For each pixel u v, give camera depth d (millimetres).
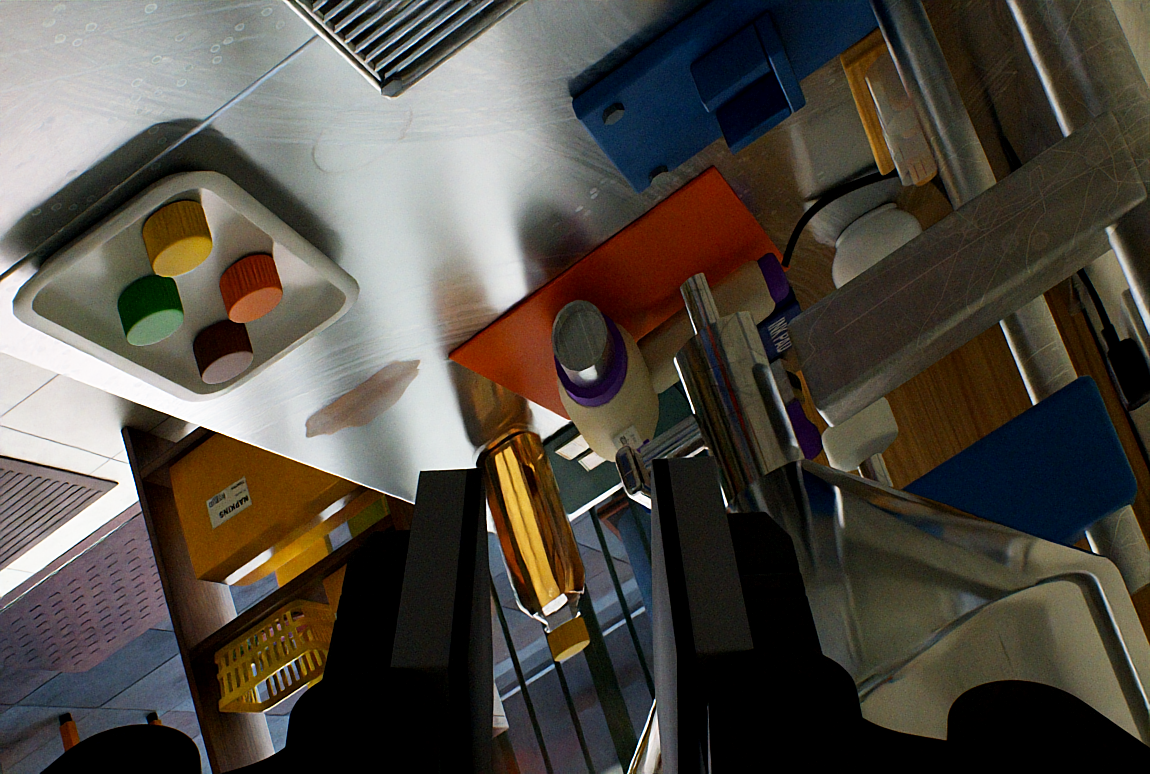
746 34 951
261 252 923
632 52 944
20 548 3564
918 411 1681
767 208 1252
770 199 1240
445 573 146
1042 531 880
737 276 1281
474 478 163
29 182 768
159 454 3416
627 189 1099
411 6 730
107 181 798
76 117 744
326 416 1173
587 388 1191
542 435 1447
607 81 948
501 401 1324
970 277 572
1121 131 563
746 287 1276
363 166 905
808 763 118
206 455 3281
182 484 3293
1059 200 565
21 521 3451
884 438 929
